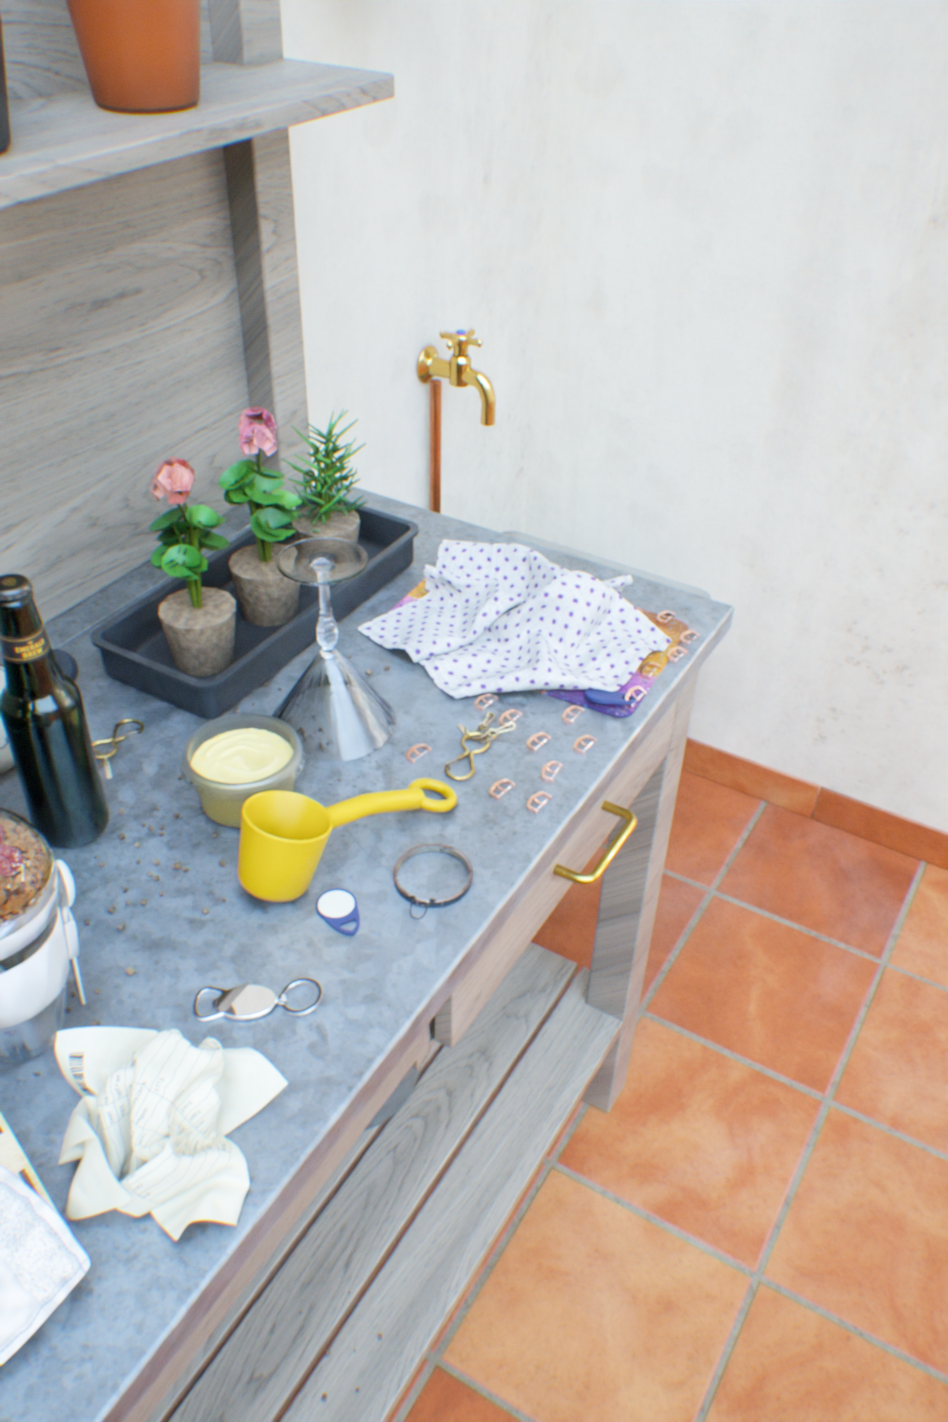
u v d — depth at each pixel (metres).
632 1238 1.569
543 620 1.143
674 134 1.697
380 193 1.479
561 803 0.980
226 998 0.808
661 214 1.769
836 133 1.586
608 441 2.027
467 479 1.950
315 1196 1.371
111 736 1.026
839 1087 1.762
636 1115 1.716
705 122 1.666
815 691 2.079
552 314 1.953
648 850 1.377
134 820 0.951
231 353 1.272
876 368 1.725
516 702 1.088
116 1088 0.685
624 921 1.467
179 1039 0.708
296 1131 0.734
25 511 1.097
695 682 1.274
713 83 1.633
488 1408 1.399
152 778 0.991
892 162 1.570
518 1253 1.549
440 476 1.810
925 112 1.519
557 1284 1.518
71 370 1.088
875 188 1.597
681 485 1.998
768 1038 1.830
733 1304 1.504
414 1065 0.965
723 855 2.146
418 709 1.075
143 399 1.181
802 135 1.609
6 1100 0.746
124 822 0.948
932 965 1.953
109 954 0.841
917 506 1.803
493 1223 1.350
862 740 2.082
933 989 1.913
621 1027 1.584
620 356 1.929
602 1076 1.671
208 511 1.017
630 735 1.054
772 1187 1.632
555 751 1.033
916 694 1.977
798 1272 1.539
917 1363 1.453
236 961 0.839
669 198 1.750
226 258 1.216
